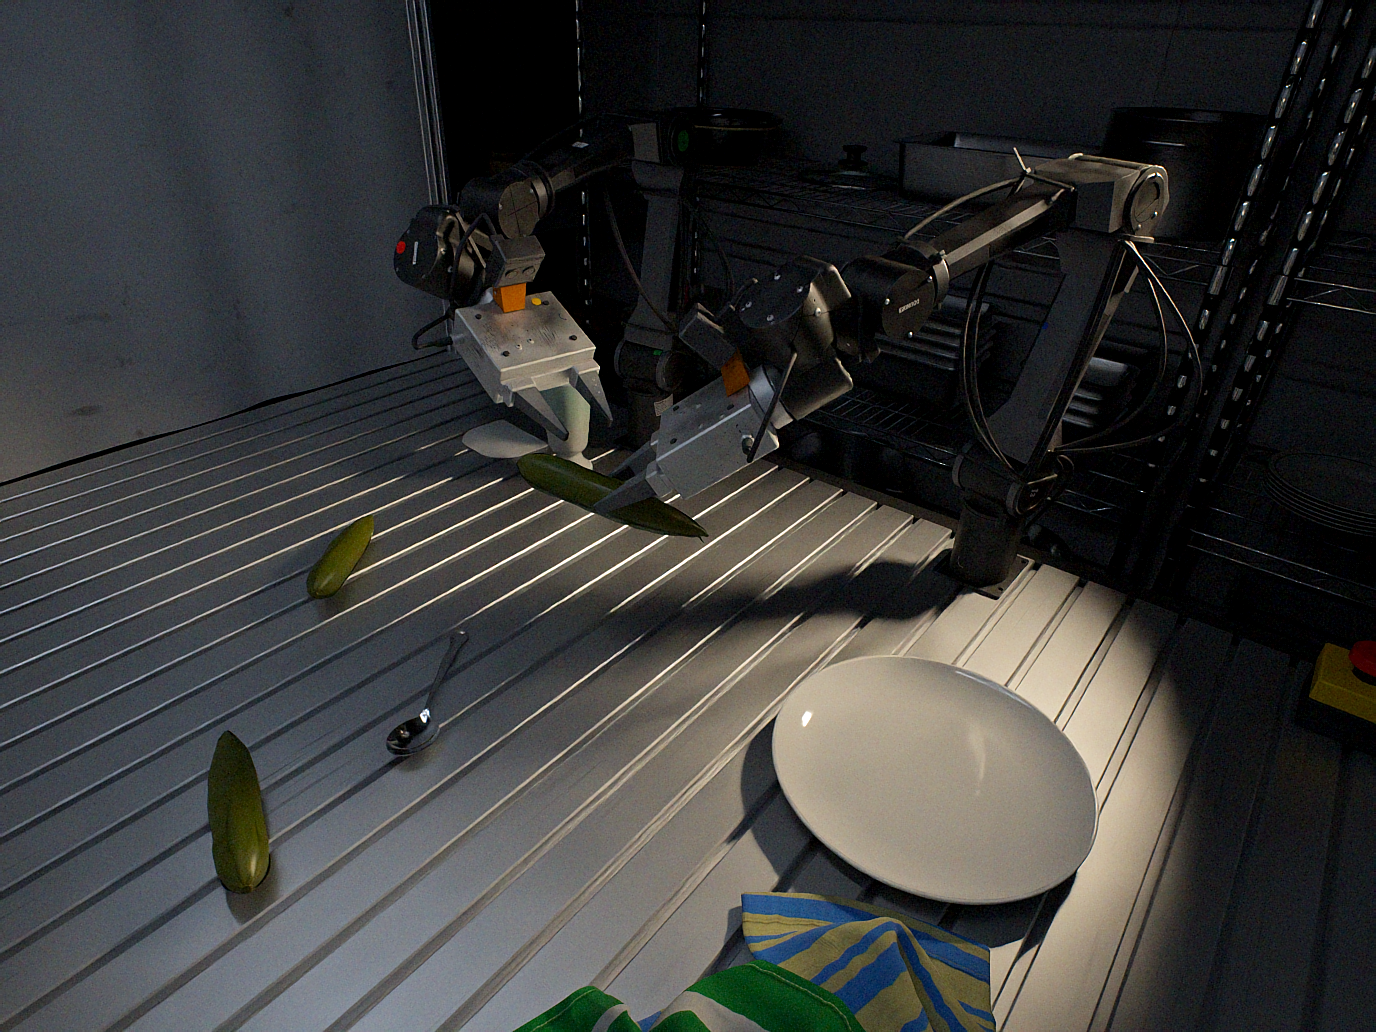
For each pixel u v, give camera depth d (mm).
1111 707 752
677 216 1041
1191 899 586
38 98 951
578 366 783
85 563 901
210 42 1065
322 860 594
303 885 578
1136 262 715
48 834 606
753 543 973
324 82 1190
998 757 688
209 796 603
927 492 2118
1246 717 745
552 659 788
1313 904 585
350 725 707
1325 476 1394
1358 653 705
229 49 1082
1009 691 733
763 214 2113
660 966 534
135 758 669
